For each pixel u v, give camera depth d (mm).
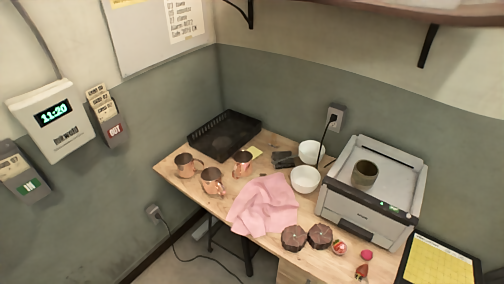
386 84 839
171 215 1529
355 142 985
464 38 593
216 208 998
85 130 759
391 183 825
